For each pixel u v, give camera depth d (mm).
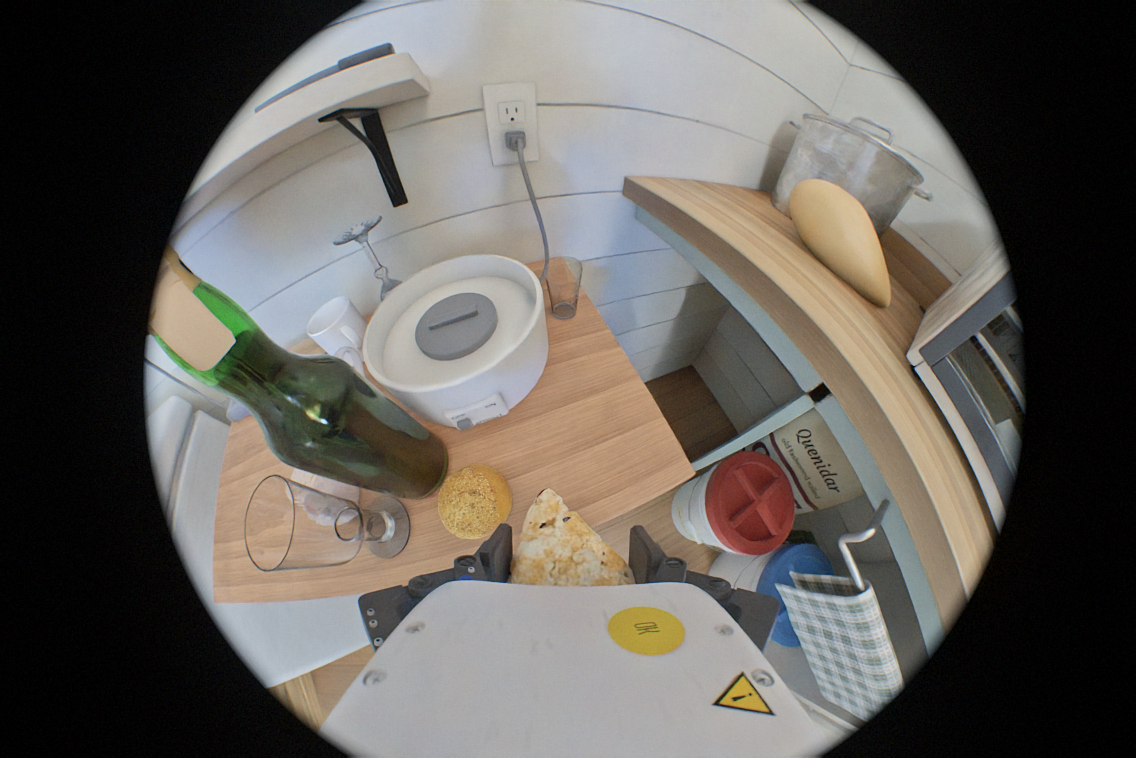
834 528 616
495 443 261
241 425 225
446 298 273
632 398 297
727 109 272
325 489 175
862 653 97
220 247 124
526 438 266
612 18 135
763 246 247
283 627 183
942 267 209
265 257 184
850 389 160
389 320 254
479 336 242
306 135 108
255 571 127
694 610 53
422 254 337
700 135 315
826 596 158
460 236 344
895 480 123
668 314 786
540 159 291
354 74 60
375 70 66
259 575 126
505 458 253
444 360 237
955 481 90
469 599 57
